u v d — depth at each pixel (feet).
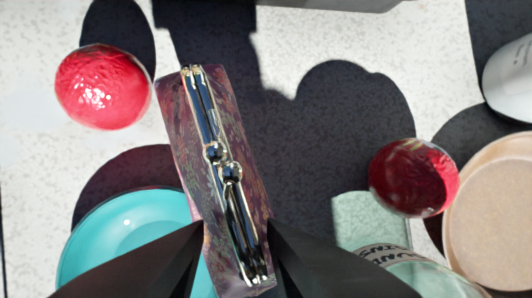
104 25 0.833
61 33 0.823
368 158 0.870
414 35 0.899
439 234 0.875
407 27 0.899
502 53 0.848
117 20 0.836
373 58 0.886
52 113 0.810
